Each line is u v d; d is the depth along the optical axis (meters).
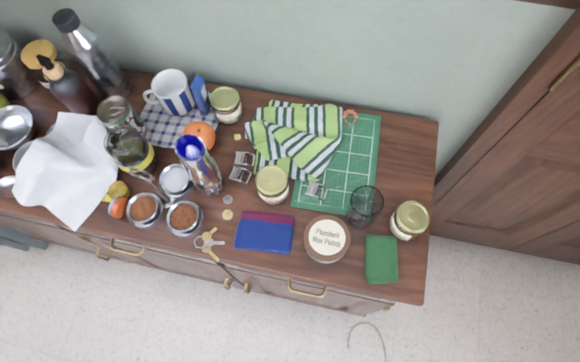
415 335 1.500
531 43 0.661
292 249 0.797
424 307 1.540
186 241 0.811
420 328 1.510
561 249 1.455
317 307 1.555
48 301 1.599
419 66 0.777
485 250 1.622
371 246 0.782
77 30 0.761
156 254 1.094
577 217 1.168
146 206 0.819
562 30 0.612
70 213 0.844
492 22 0.640
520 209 1.215
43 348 1.525
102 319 1.563
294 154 0.852
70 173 0.826
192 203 0.811
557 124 0.788
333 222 0.773
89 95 0.883
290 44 0.804
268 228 0.809
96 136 0.862
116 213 0.801
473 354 1.465
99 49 0.815
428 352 1.474
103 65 0.845
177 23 0.819
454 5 0.627
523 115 0.794
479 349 1.471
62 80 0.817
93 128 0.864
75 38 0.767
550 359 1.447
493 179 1.067
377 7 0.667
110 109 0.828
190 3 0.756
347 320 1.532
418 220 0.741
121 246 1.109
